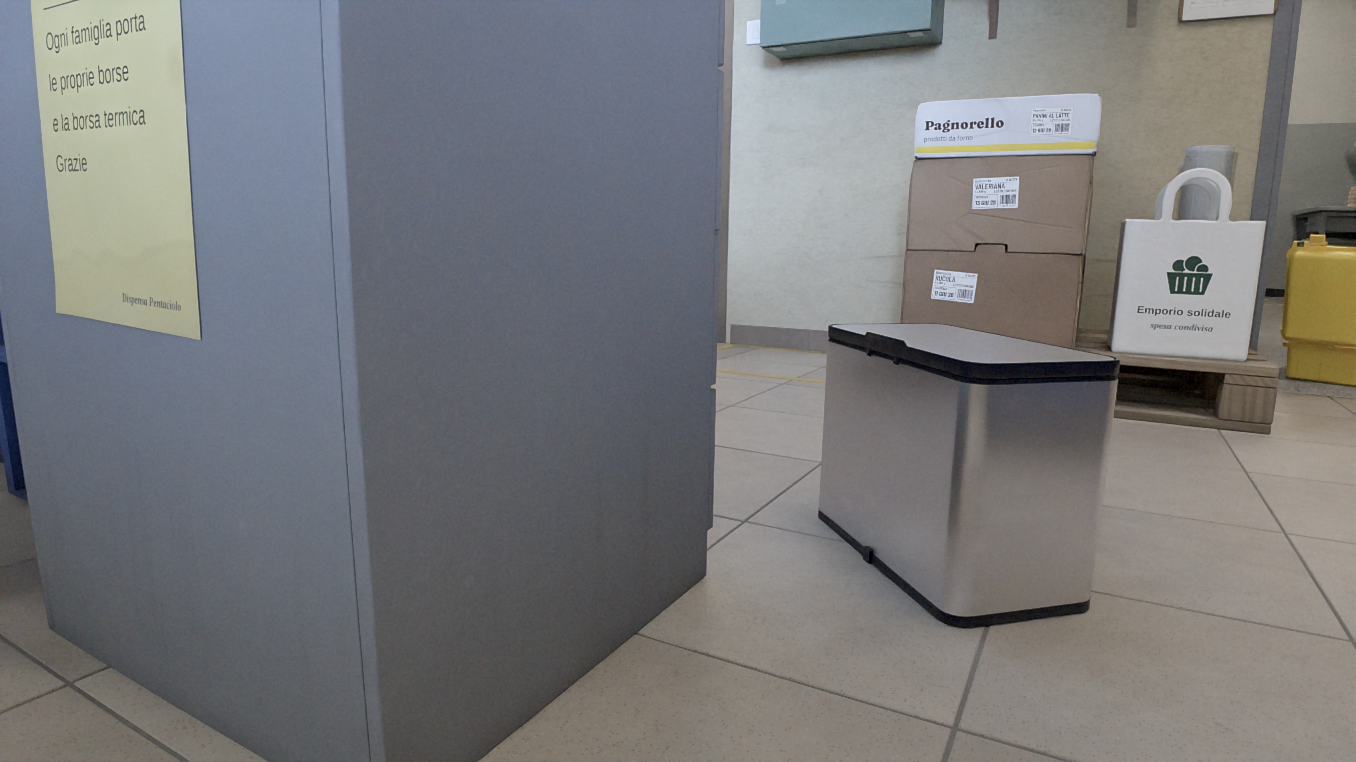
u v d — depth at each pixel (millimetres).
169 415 533
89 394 591
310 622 485
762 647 715
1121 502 1132
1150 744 573
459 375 495
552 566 605
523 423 557
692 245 756
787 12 2370
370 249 424
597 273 619
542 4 527
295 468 466
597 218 611
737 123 2708
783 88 2607
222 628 542
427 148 452
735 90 2692
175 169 482
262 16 419
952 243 1812
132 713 590
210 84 451
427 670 495
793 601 808
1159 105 2086
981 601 750
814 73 2547
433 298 469
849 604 803
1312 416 1742
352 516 445
